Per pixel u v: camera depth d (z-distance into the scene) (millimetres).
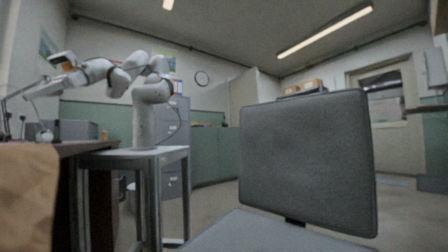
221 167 2215
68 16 1679
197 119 2593
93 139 1510
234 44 2712
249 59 3271
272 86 3854
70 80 401
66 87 397
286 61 3379
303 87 3174
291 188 454
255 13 2001
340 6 1850
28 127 563
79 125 1321
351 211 359
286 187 465
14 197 93
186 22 2135
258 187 529
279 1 1806
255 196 535
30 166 123
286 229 404
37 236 93
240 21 2148
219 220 485
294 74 3720
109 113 1886
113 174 912
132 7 1817
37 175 123
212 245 359
